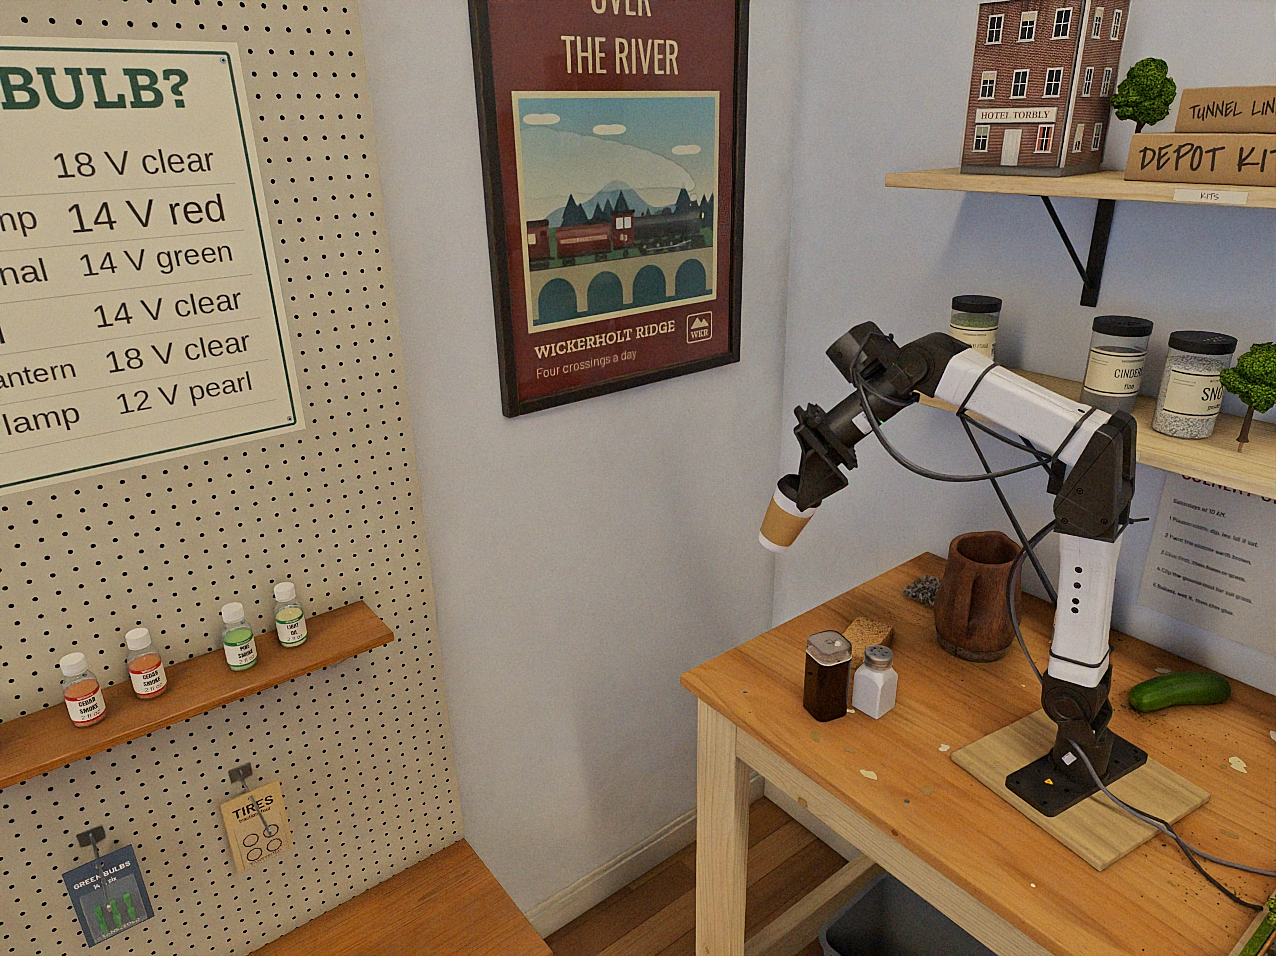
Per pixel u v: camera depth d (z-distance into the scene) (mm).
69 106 970
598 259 1499
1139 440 1133
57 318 1022
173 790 1282
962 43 1397
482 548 1538
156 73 1011
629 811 2017
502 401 1466
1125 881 971
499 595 1593
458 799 1635
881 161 1571
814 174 1697
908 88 1492
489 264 1383
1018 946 979
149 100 1014
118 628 1167
